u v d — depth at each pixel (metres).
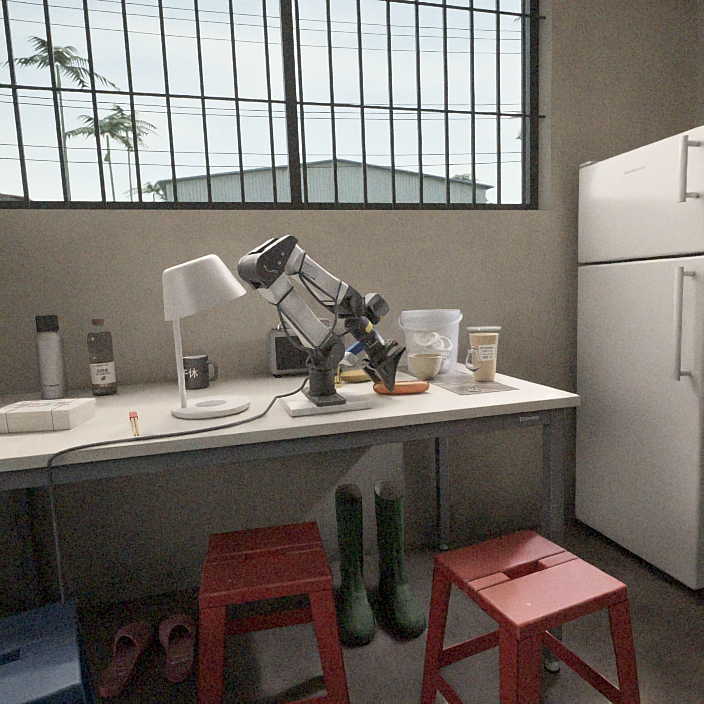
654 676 1.299
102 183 1.618
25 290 1.553
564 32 1.941
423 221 1.869
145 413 1.225
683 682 1.276
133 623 1.555
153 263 1.641
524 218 1.977
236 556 1.102
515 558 1.048
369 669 1.363
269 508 1.826
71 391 1.573
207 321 1.704
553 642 1.157
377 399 1.275
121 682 1.315
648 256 1.660
